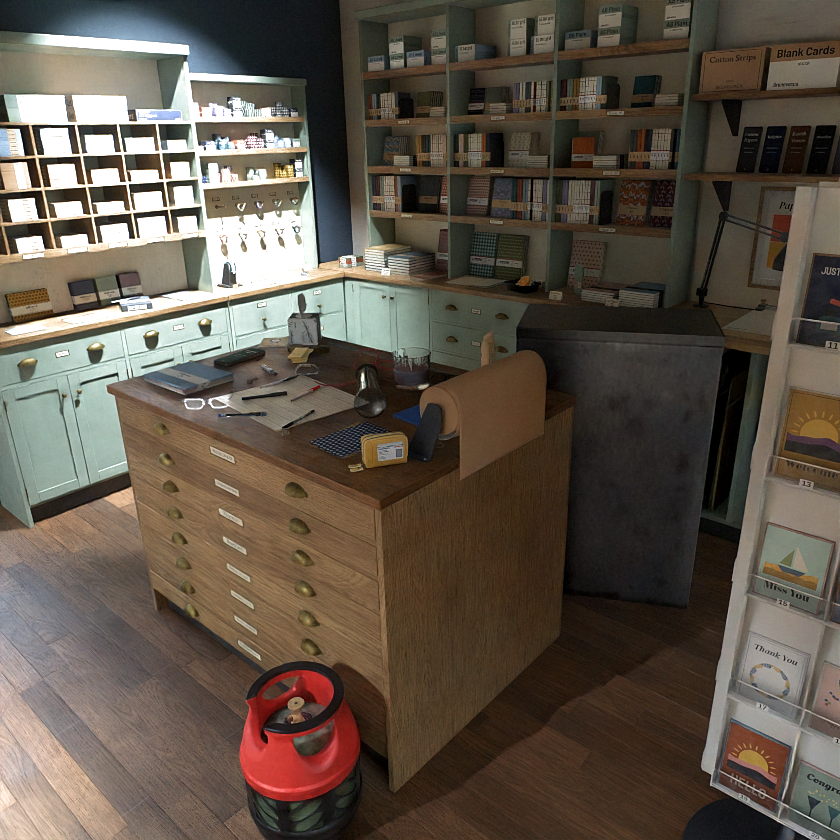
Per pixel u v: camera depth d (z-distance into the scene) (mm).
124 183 3402
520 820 1856
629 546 2628
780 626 1356
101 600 2799
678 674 2343
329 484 1698
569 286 3800
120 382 2418
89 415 3436
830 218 1107
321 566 1854
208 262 3846
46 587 2888
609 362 2402
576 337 2399
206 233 3790
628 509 2577
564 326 2440
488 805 1901
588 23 3413
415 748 1971
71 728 2184
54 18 3266
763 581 1333
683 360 2338
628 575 2672
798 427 1219
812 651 1328
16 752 2100
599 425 2491
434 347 4148
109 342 3423
